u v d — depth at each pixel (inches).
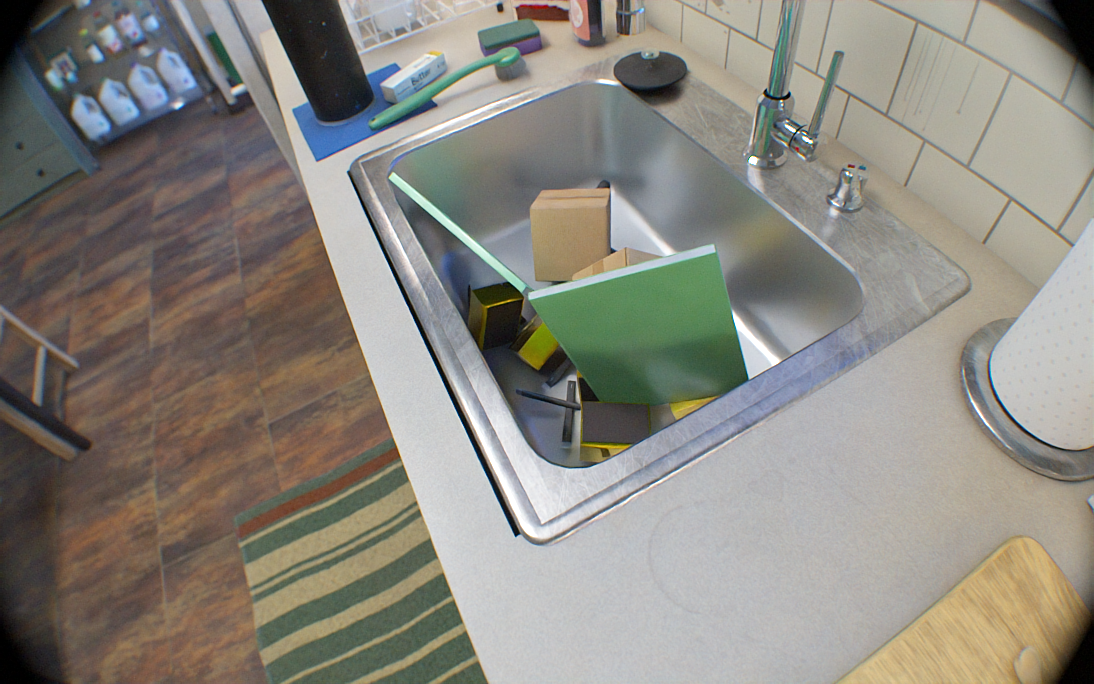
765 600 14.00
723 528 15.28
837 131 24.48
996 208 18.78
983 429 15.58
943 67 18.17
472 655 45.48
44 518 58.89
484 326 27.28
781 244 23.17
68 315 80.89
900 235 20.66
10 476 63.32
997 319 17.92
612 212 34.51
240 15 42.46
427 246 32.38
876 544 14.36
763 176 23.65
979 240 20.09
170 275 82.31
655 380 23.02
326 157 29.42
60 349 76.37
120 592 52.47
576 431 25.85
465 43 35.57
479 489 16.96
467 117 29.61
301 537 53.90
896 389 16.99
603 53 32.22
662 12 32.10
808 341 24.18
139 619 50.56
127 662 47.96
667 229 31.62
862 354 17.74
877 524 14.67
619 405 24.63
